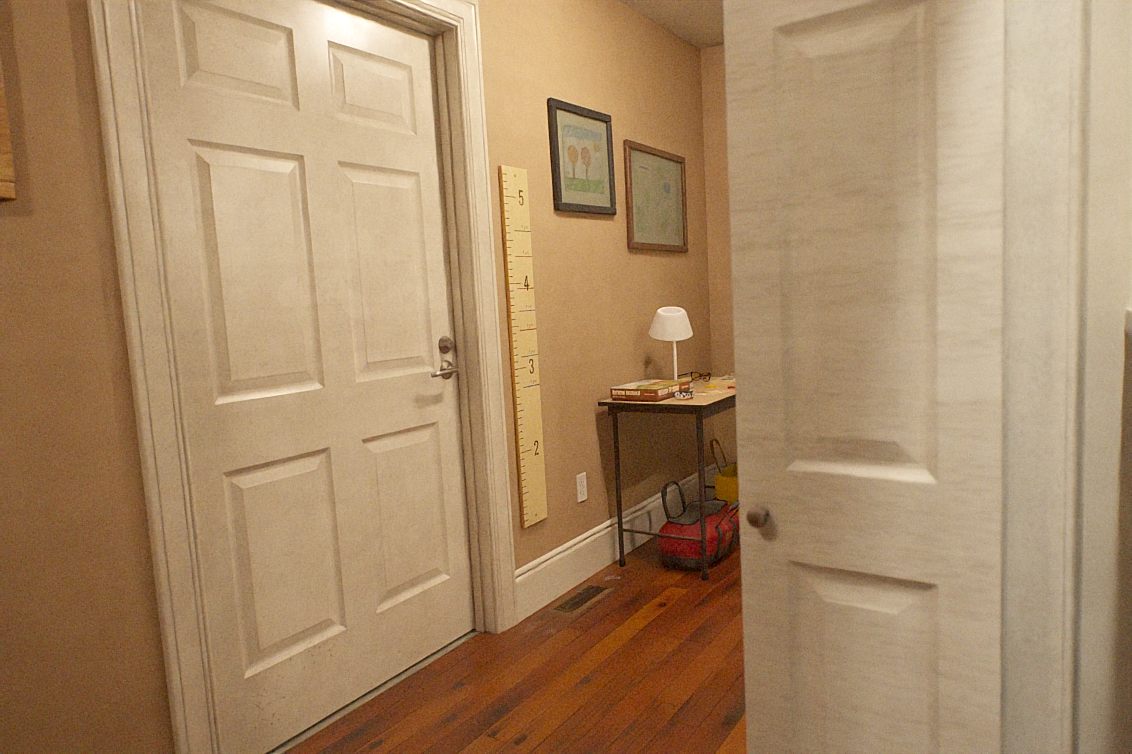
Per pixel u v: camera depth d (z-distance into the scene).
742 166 1.142
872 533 1.094
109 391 1.609
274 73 2.026
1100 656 1.126
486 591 2.705
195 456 1.853
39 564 1.503
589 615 2.817
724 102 4.086
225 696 1.927
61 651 1.538
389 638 2.392
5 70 1.445
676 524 3.200
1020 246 1.034
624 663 2.434
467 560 2.698
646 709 2.157
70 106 1.540
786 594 1.182
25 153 1.474
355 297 2.271
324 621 2.187
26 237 1.478
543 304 2.927
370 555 2.322
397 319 2.407
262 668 2.018
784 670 1.199
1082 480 1.106
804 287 1.116
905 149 1.014
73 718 1.558
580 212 3.123
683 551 3.185
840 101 1.052
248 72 1.962
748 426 1.186
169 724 1.725
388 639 2.388
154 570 1.690
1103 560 1.110
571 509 3.110
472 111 2.544
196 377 1.853
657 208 3.692
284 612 2.073
